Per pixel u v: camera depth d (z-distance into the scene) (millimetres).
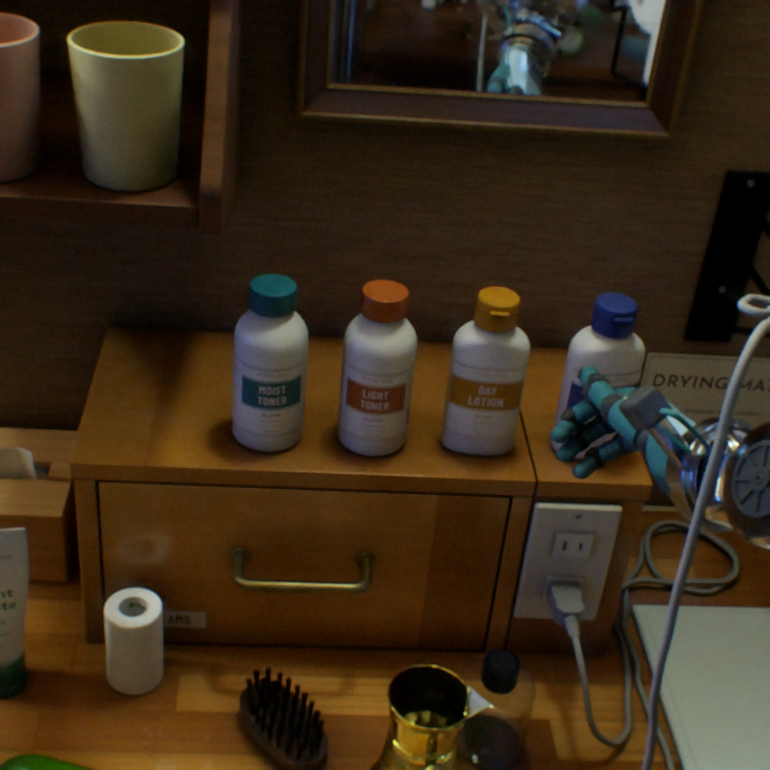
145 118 724
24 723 908
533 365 1053
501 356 881
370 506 918
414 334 886
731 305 1069
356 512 921
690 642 1030
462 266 1039
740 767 920
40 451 1071
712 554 1146
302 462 906
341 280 1041
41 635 985
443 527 933
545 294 1058
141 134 729
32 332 1055
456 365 893
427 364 1040
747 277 1054
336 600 970
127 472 890
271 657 986
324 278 1039
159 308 1048
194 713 930
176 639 986
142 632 904
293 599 967
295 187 991
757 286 970
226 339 1047
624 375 897
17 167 745
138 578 947
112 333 1039
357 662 990
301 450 919
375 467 909
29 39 711
